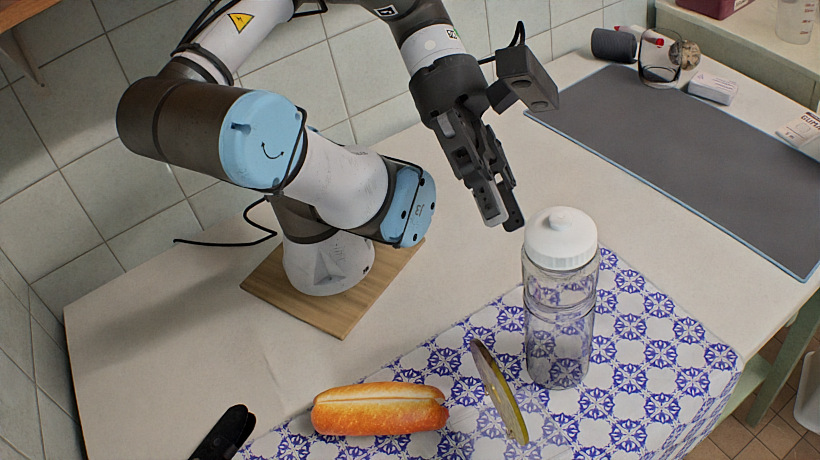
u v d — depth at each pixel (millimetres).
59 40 687
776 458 1275
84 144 785
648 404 600
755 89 979
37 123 728
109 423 700
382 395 613
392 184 610
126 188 860
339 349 733
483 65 1096
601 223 808
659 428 576
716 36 1115
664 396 602
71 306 876
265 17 543
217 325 796
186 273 884
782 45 1007
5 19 441
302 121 458
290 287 811
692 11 1151
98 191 836
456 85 545
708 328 651
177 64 491
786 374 1159
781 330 1537
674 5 1181
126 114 474
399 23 582
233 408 676
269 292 811
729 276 699
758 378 1230
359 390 622
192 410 699
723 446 1340
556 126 981
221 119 416
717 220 765
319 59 917
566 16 1133
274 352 746
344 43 924
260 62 868
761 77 1060
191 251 919
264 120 422
